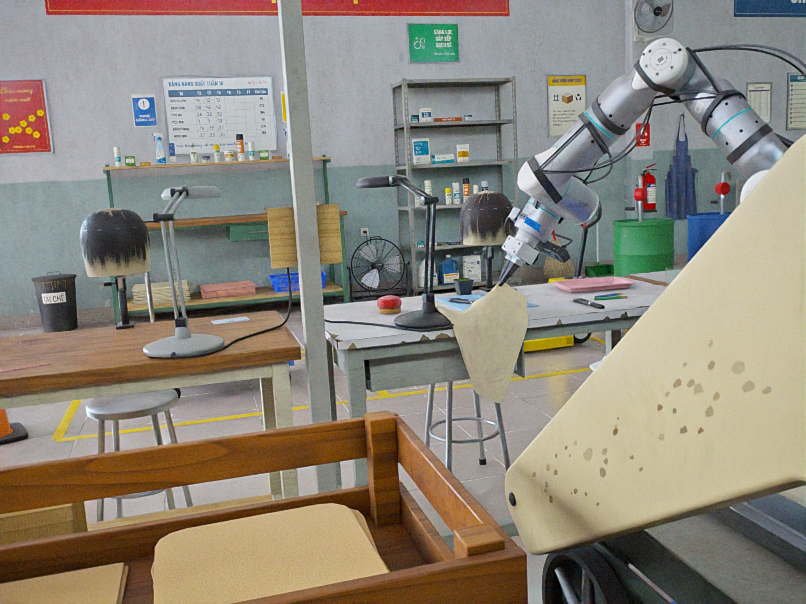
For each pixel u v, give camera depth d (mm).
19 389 1677
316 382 1903
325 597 503
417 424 3473
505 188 7637
